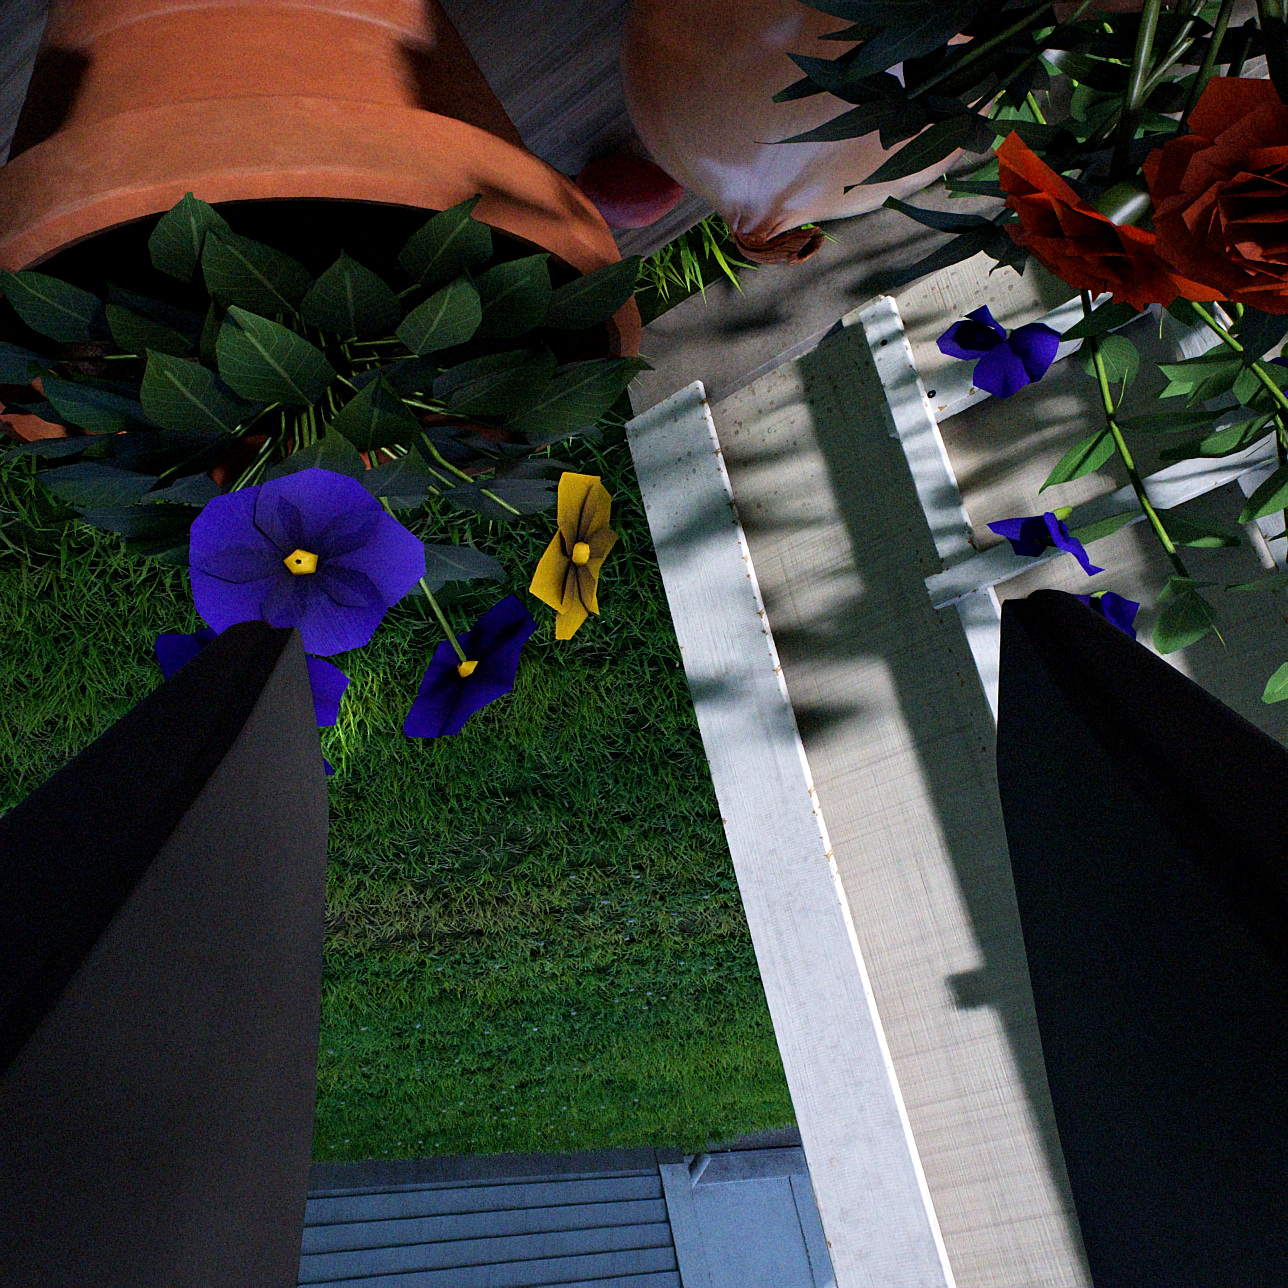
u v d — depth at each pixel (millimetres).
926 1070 1388
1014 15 253
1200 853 59
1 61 428
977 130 266
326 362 322
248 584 317
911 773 1457
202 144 322
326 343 382
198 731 70
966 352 1183
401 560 318
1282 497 1089
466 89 372
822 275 1628
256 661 78
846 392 1597
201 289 335
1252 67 1367
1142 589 1347
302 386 330
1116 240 229
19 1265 51
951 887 1407
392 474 340
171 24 357
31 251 329
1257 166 197
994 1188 1328
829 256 1627
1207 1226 62
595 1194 7941
